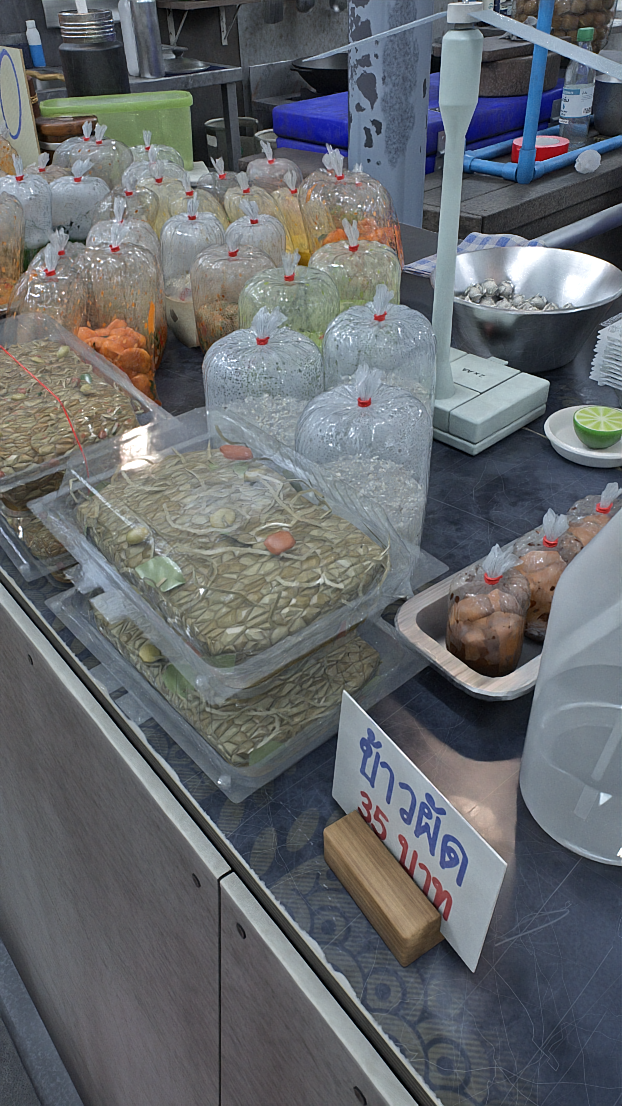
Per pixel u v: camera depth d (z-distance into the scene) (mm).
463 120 544
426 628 472
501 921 350
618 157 1797
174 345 857
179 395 763
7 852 886
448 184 571
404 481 466
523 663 465
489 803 397
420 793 319
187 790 409
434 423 666
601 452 645
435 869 325
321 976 349
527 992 327
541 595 450
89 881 608
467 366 711
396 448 452
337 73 3166
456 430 651
